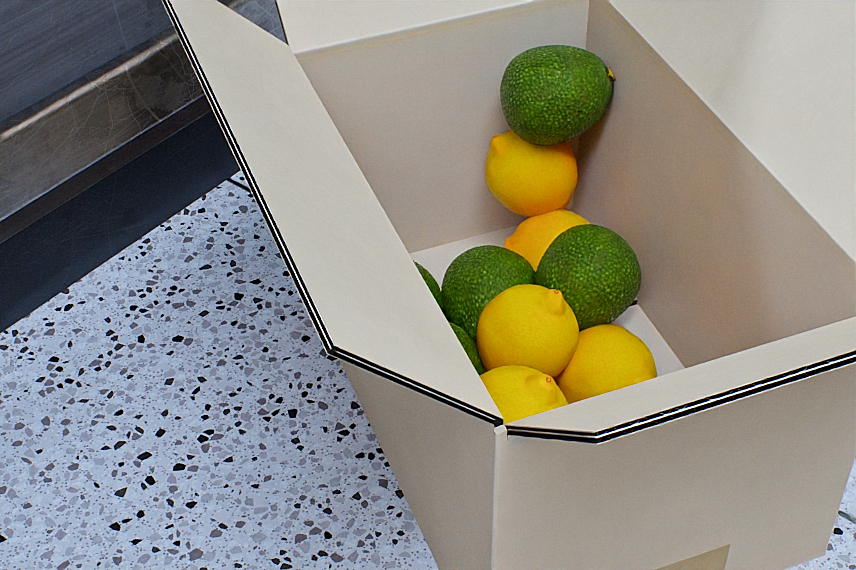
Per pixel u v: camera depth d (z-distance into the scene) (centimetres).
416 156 97.0
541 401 70.9
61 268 100.5
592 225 91.0
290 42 87.5
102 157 92.2
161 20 93.4
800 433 73.0
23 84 86.2
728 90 81.0
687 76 83.6
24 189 87.6
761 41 80.6
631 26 88.6
